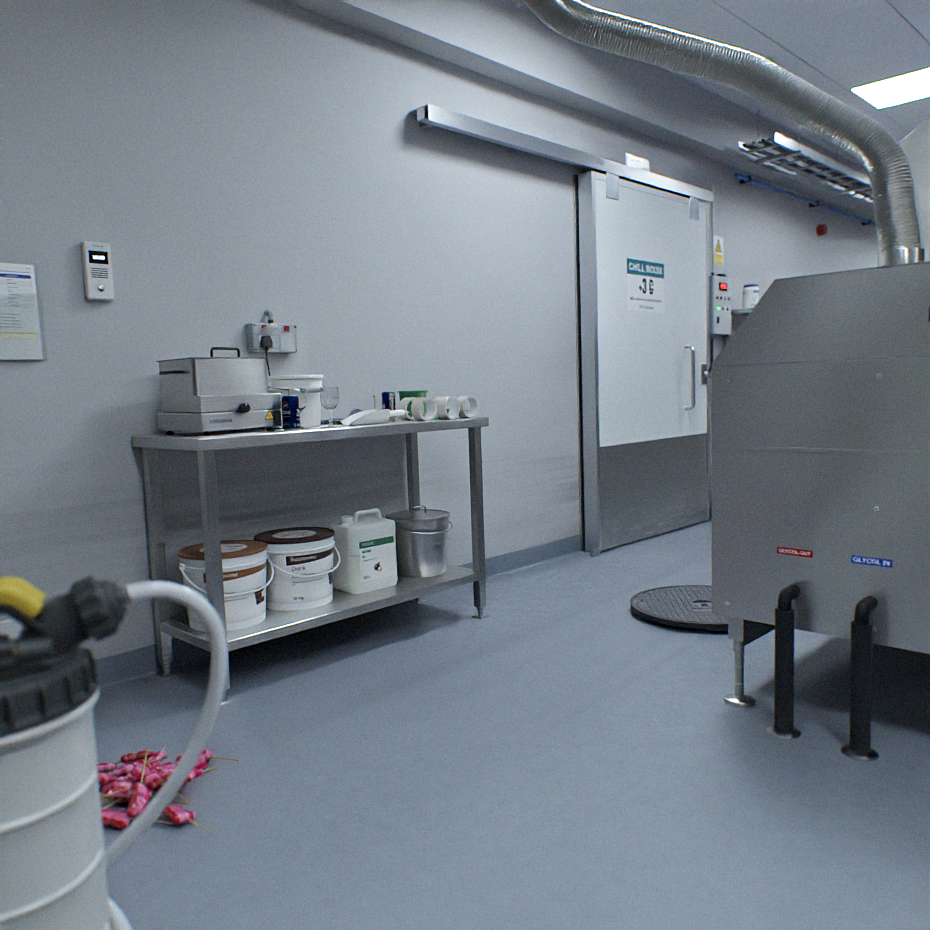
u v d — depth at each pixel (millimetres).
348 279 3433
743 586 2348
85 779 1168
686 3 4030
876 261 8134
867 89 5338
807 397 2167
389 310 3603
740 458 2317
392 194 3584
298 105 3216
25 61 2505
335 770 2101
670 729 2279
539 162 4297
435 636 3205
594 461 4595
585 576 4112
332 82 3327
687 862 1649
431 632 3259
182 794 2002
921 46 4664
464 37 3649
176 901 1579
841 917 1466
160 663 2909
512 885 1593
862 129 2217
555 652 2965
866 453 2072
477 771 2069
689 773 2021
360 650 3064
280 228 3184
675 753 2131
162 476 2885
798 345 2170
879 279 2014
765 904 1509
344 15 3282
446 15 3563
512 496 4267
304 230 3264
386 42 3519
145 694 2686
